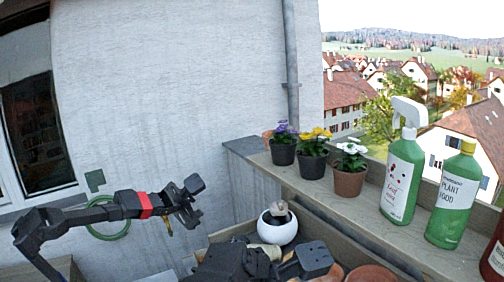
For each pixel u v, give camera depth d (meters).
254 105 1.677
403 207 0.430
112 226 1.371
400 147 0.424
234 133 1.657
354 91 40.743
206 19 1.351
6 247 0.954
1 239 0.929
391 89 41.165
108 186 1.309
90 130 1.182
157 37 1.242
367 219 0.490
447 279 0.290
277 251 0.792
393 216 0.454
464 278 0.272
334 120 37.584
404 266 0.604
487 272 0.242
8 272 0.868
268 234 0.829
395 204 0.447
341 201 0.569
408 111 0.401
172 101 1.392
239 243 0.266
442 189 0.348
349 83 41.884
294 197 0.999
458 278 0.278
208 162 1.615
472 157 0.300
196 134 1.523
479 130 15.204
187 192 0.642
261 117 1.731
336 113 37.458
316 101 1.954
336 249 0.772
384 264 0.593
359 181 0.557
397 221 0.447
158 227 1.542
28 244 0.279
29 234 0.286
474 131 14.710
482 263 0.267
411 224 0.445
